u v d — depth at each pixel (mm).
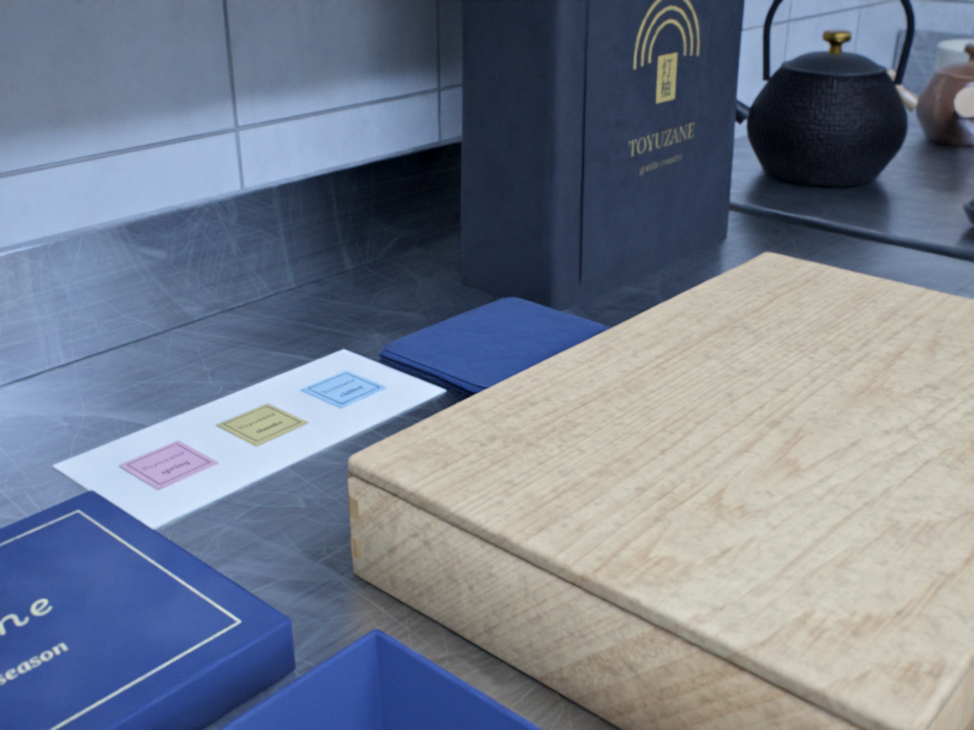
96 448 572
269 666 402
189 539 496
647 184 787
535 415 480
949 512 407
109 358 681
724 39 815
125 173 683
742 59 1223
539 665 405
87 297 670
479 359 663
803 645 337
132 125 677
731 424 472
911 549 385
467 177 766
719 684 346
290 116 768
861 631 343
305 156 788
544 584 388
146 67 673
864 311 594
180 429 592
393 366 670
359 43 796
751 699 339
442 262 850
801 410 485
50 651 387
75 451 571
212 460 558
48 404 622
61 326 662
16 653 386
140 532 457
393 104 839
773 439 460
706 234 875
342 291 791
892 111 1019
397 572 448
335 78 789
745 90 1248
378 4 800
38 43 618
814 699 323
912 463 441
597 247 760
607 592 368
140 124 681
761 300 610
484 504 412
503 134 731
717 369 525
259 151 756
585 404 490
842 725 320
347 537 497
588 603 376
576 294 759
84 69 643
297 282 796
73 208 663
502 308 741
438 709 346
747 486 424
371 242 842
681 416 479
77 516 469
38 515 469
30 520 466
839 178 1039
